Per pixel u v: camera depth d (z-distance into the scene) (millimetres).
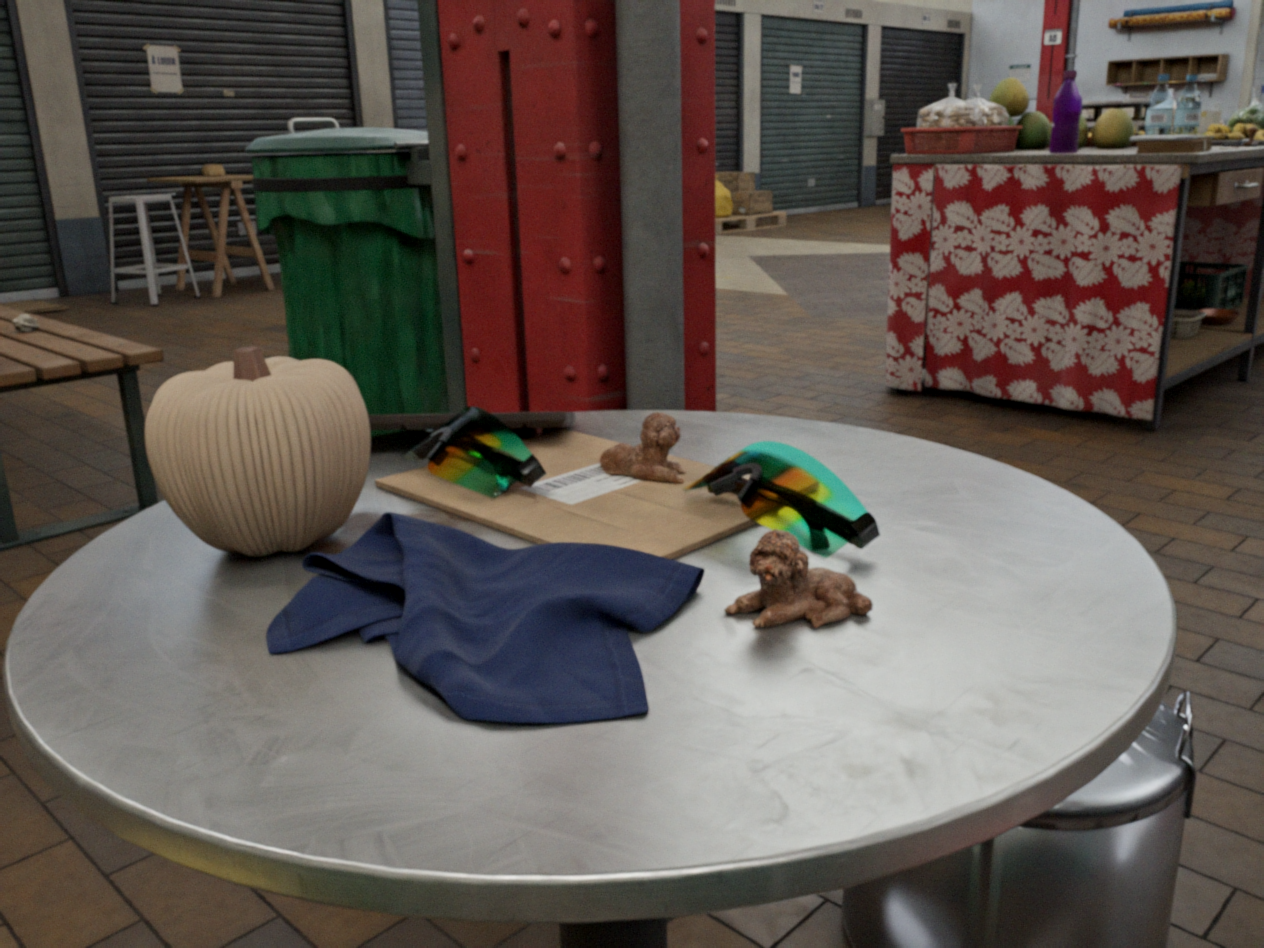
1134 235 3297
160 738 421
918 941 1173
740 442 802
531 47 1523
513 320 1693
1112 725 414
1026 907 1100
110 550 619
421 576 501
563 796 377
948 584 544
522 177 1599
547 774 391
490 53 1585
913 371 3935
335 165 1868
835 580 510
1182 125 3688
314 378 579
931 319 3846
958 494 677
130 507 2937
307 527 581
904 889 1172
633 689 444
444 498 679
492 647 484
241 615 529
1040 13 14115
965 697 436
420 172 1885
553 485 699
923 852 361
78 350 2742
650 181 1503
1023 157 3478
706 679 456
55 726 431
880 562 574
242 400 551
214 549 616
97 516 2872
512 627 488
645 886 338
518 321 1698
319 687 457
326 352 2000
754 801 372
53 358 2647
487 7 1567
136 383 2844
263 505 563
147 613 534
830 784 380
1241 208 4816
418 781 388
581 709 431
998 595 530
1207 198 3392
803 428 836
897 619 507
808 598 508
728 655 476
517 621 489
